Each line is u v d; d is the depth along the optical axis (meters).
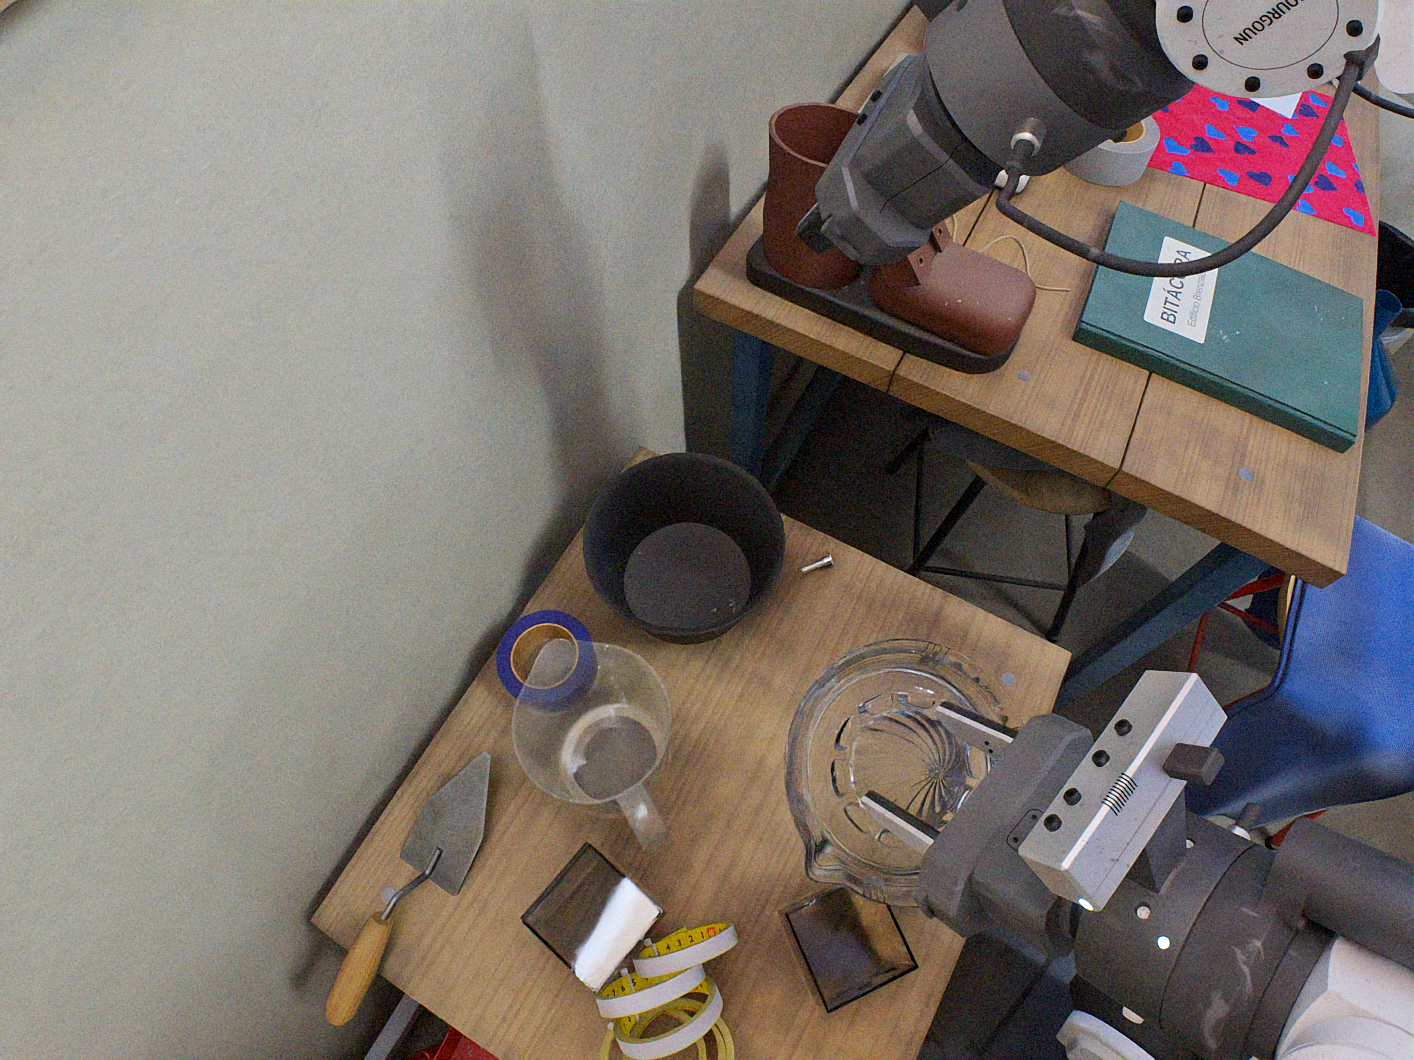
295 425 0.430
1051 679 0.747
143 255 0.305
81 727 0.371
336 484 0.483
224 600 0.435
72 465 0.314
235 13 0.291
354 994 0.599
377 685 0.630
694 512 0.805
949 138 0.326
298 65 0.330
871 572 0.799
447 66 0.410
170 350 0.337
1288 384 0.729
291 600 0.489
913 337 0.746
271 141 0.336
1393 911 0.232
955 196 0.338
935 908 0.366
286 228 0.366
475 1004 0.615
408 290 0.466
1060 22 0.254
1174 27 0.216
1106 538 1.083
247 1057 0.675
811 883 0.663
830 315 0.782
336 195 0.385
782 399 1.523
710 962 0.633
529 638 0.743
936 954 0.635
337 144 0.370
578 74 0.517
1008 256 0.832
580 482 0.822
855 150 0.353
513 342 0.594
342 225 0.397
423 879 0.648
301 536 0.473
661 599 0.778
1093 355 0.769
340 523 0.503
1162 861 0.283
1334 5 0.190
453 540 0.642
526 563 0.790
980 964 1.000
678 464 0.751
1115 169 0.868
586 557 0.695
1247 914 0.269
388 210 0.422
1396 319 1.349
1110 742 0.279
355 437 0.480
